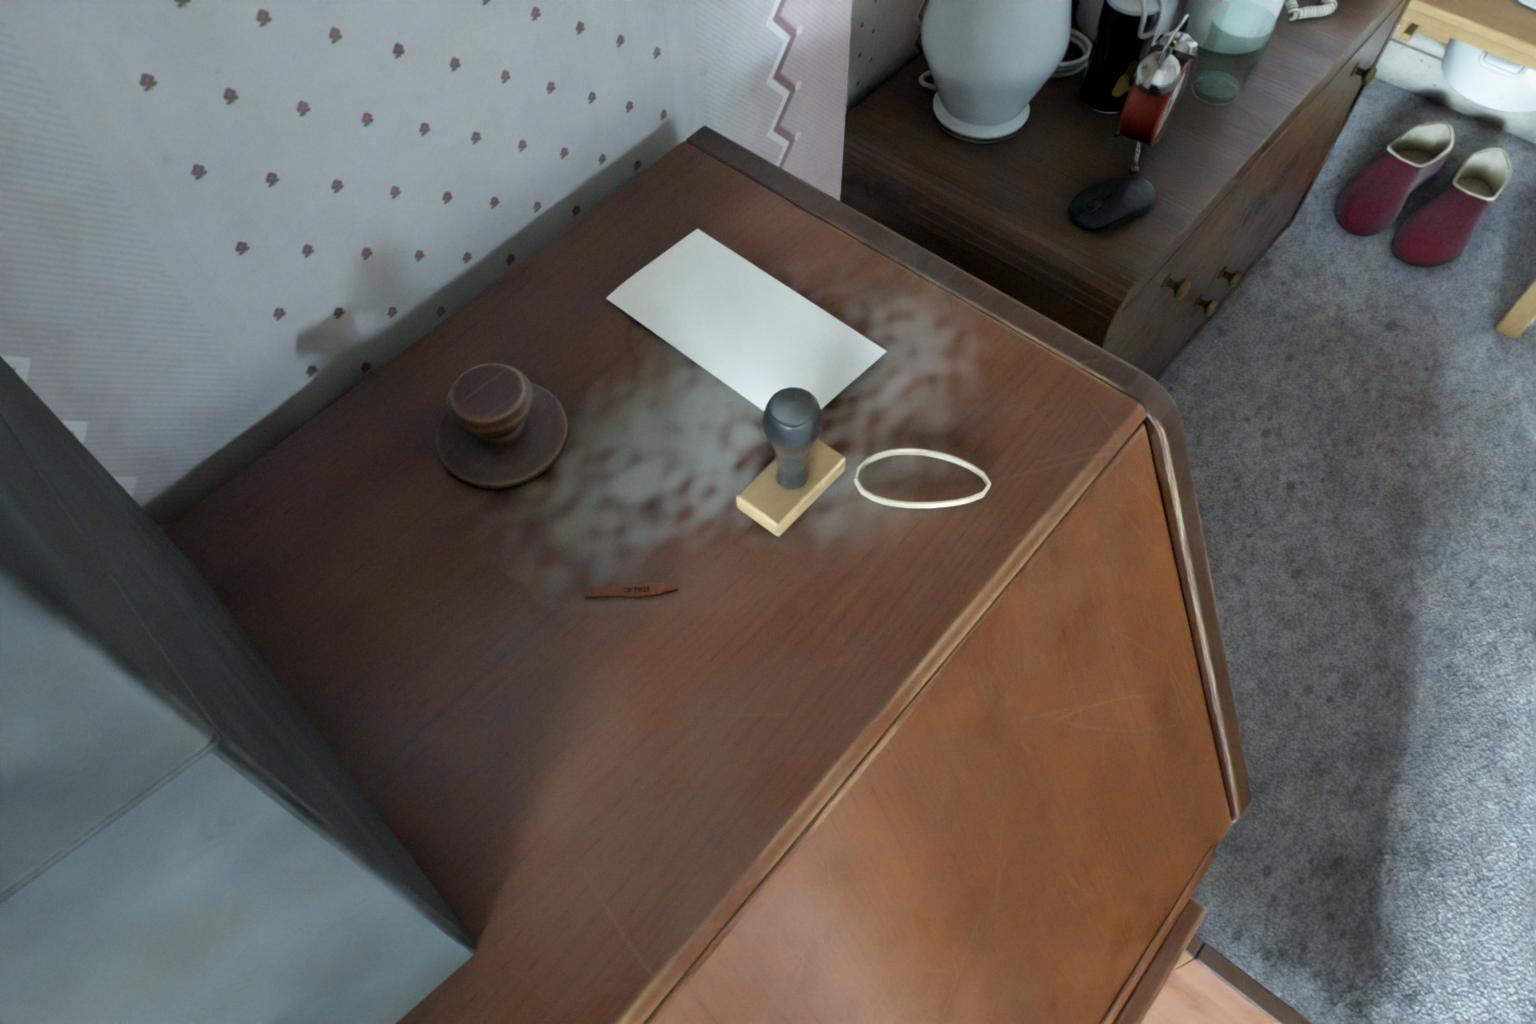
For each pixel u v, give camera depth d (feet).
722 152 1.940
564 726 1.361
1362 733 4.747
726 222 1.844
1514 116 6.783
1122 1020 2.259
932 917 1.541
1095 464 1.570
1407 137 6.636
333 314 1.634
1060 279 3.872
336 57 1.398
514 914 1.239
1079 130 4.198
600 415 1.625
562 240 1.826
